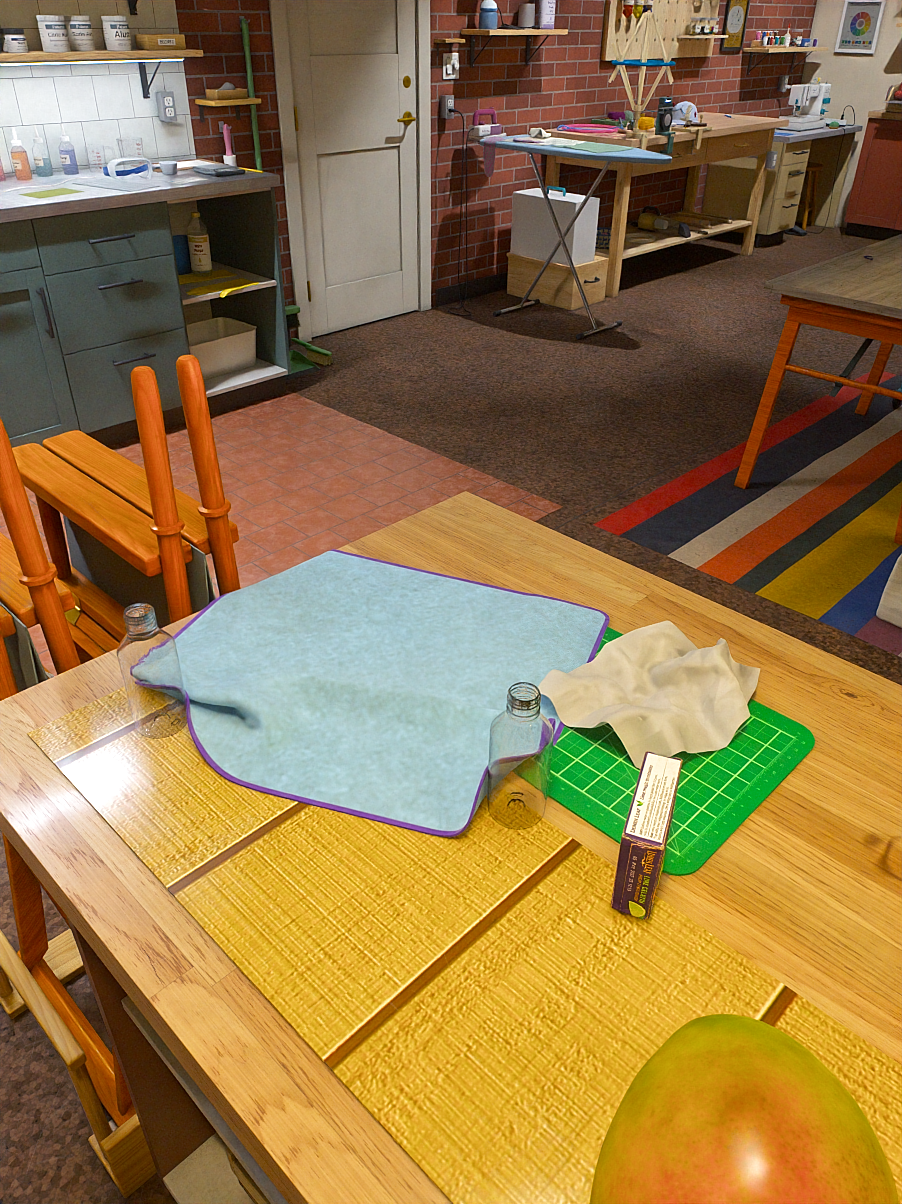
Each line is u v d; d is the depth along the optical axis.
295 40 3.950
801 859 0.653
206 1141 1.243
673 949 0.586
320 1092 0.509
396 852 0.651
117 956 0.580
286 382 4.115
